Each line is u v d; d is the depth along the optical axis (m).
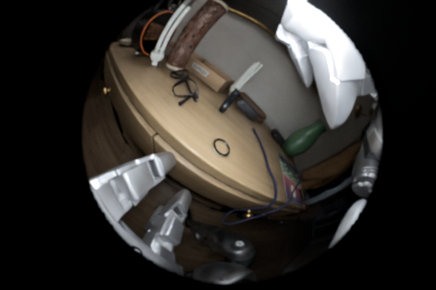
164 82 0.115
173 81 0.135
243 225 0.677
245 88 0.382
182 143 0.089
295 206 0.165
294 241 0.687
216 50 0.296
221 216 0.645
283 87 0.332
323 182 0.564
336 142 0.367
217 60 0.326
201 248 0.295
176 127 0.093
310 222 1.665
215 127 0.143
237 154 0.140
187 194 0.087
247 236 0.578
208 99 0.183
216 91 0.240
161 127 0.083
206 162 0.097
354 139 0.272
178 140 0.088
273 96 0.370
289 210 0.181
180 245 0.234
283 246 0.548
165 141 0.101
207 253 0.271
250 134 0.219
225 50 0.291
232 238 0.148
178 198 0.072
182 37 0.100
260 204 0.142
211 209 0.646
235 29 0.216
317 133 0.270
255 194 0.125
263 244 0.534
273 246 0.529
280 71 0.295
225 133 0.152
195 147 0.097
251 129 0.243
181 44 0.113
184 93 0.138
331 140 0.377
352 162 0.314
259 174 0.146
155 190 0.443
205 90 0.201
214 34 0.242
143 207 0.282
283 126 0.440
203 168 0.106
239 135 0.179
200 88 0.190
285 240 0.673
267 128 0.389
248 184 0.115
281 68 0.285
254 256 0.075
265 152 0.218
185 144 0.090
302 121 0.391
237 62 0.318
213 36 0.250
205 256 0.235
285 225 0.969
